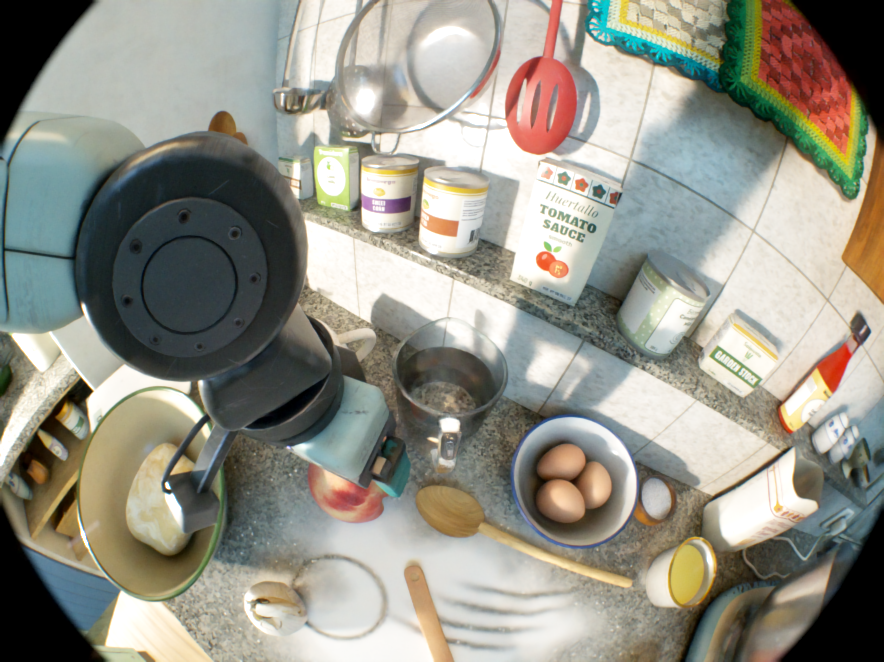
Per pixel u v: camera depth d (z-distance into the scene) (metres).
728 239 0.187
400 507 0.267
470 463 0.313
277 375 0.094
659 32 0.100
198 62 0.212
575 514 0.226
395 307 0.401
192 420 0.227
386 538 0.240
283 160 0.389
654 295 0.212
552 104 0.219
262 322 0.075
